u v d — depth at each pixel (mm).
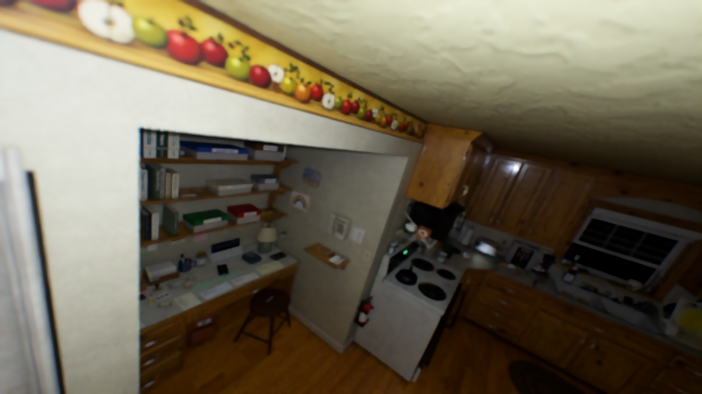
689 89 374
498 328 2620
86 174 416
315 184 2067
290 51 615
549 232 2533
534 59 385
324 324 2196
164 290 1599
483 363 2334
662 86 383
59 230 417
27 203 377
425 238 1914
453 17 316
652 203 2329
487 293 2643
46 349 456
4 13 302
